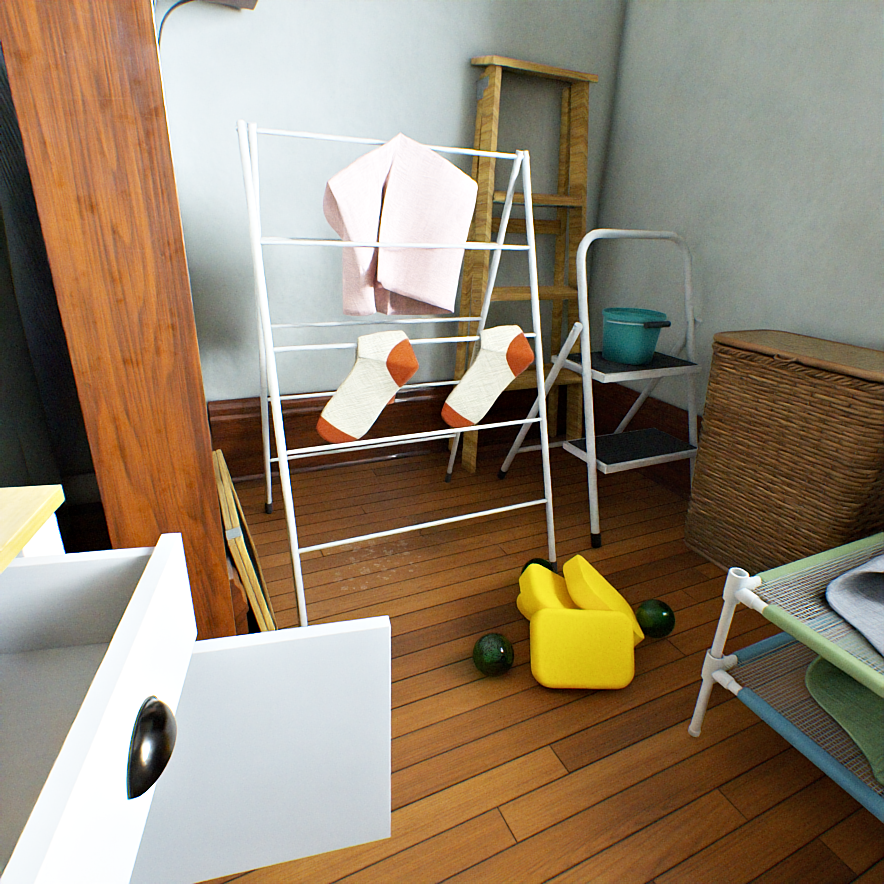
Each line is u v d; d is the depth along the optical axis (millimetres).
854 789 714
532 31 1692
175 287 677
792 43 1347
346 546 1458
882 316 1249
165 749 343
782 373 1188
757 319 1520
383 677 556
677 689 1054
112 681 317
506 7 1635
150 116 608
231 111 1437
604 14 1769
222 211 1508
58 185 596
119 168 613
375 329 1814
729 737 958
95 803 278
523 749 920
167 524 777
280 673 523
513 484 1842
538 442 2201
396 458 1990
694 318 1589
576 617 1042
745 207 1509
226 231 1529
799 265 1400
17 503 462
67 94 573
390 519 1598
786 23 1353
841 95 1266
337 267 1692
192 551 806
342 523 1565
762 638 1195
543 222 1878
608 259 2006
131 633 353
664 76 1689
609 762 904
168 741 348
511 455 1785
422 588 1307
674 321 1775
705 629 1214
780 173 1413
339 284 1713
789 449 1208
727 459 1360
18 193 1199
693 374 1595
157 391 710
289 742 558
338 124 1554
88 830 269
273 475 1812
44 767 359
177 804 551
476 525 1585
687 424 1760
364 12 1485
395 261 1197
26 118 566
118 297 655
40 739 377
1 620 435
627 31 1795
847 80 1251
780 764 914
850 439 1089
